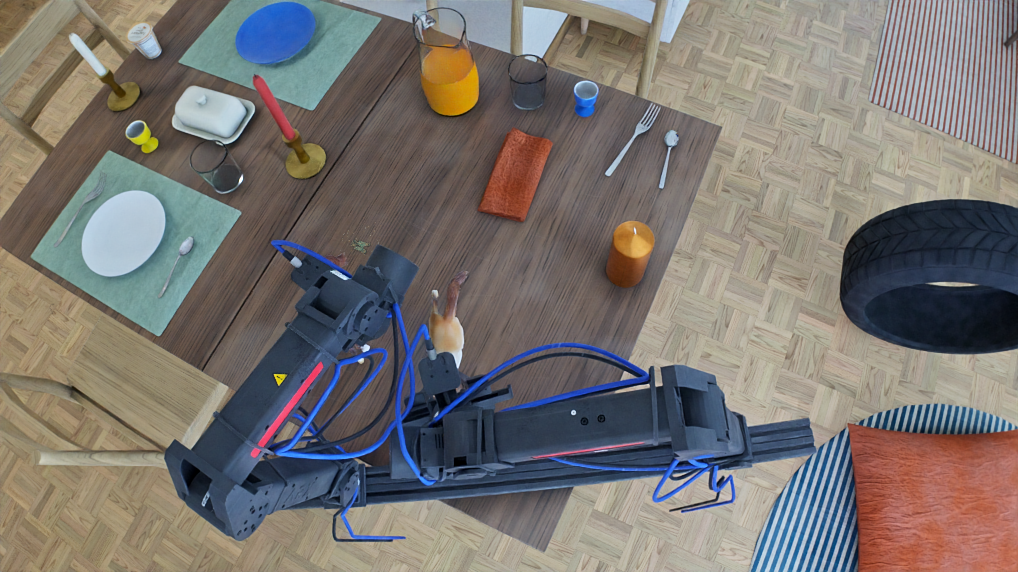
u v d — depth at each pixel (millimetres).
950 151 2090
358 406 1090
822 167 2086
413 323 1145
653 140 1274
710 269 1961
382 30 1434
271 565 1677
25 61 1465
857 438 1638
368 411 1085
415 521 1711
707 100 2218
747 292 1924
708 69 2274
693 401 657
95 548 1706
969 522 1456
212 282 1200
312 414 670
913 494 1504
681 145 1266
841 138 2130
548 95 1332
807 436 997
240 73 1407
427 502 1730
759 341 1860
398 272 772
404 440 709
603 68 2296
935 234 1387
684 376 619
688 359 1852
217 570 1675
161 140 1348
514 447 656
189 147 1334
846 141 2124
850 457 1702
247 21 1449
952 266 1343
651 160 1255
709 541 1647
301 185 1276
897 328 1826
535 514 1004
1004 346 1575
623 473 993
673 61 2295
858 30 2328
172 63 1441
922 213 1429
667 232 1190
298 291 1182
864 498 1569
